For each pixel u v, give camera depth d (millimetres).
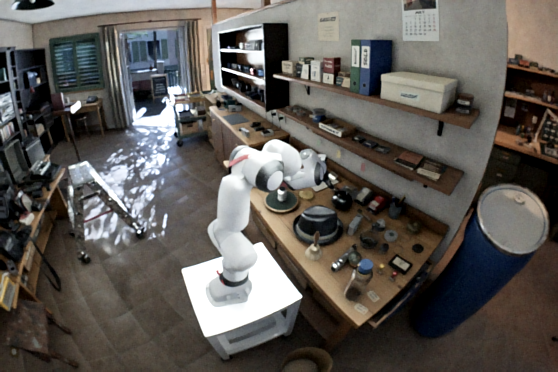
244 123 2401
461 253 562
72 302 795
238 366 598
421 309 623
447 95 666
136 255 1485
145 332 777
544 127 797
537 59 960
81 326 606
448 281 540
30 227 988
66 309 694
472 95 604
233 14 5367
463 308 314
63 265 1129
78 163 1636
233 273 674
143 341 693
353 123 1340
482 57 597
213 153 3460
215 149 3102
